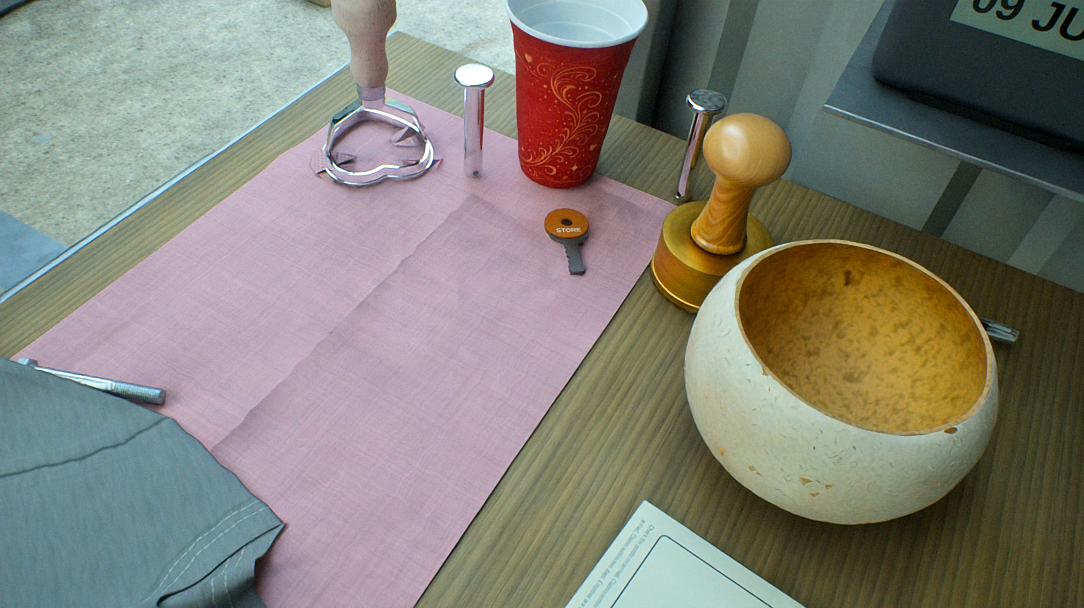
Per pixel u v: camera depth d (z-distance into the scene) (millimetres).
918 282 371
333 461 368
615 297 451
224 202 478
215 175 496
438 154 524
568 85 445
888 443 299
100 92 2032
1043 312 471
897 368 396
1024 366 442
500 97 576
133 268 438
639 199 509
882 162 598
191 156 1893
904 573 354
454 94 574
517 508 361
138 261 443
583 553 349
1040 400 426
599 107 464
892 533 367
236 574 308
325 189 492
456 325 428
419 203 491
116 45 2178
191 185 488
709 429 342
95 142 1900
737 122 391
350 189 494
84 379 376
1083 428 416
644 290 458
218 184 490
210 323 416
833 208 521
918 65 379
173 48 2190
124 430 367
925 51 373
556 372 412
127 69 2108
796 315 412
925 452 301
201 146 1921
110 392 376
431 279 449
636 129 562
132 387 376
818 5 566
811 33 580
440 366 409
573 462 379
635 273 465
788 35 590
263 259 449
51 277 430
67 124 1937
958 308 356
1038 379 436
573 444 386
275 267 446
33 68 2079
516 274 457
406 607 326
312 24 2328
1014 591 353
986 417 314
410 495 359
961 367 366
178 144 1919
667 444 390
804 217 512
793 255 385
